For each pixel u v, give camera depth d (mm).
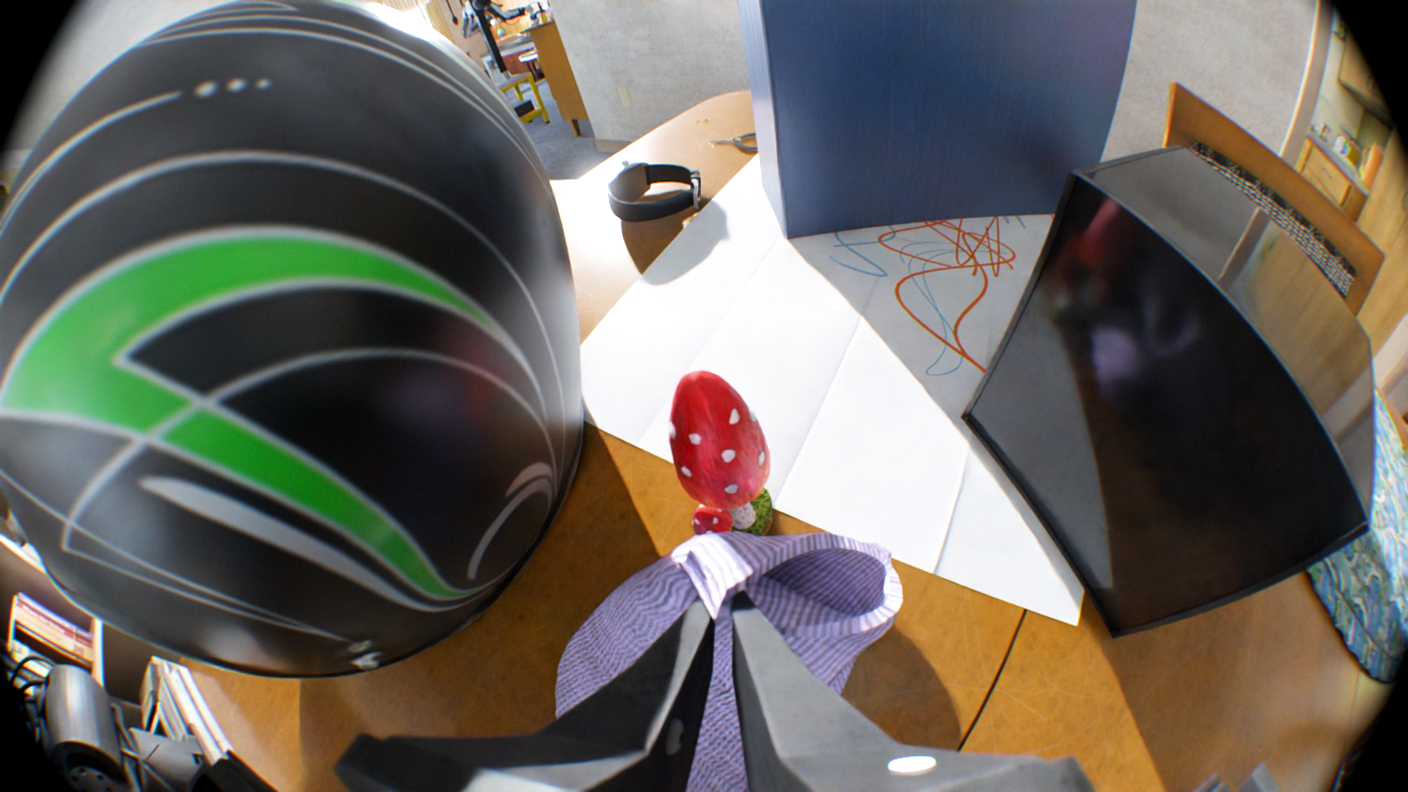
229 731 132
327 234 59
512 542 156
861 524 172
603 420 226
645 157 409
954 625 140
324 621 82
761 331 241
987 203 259
